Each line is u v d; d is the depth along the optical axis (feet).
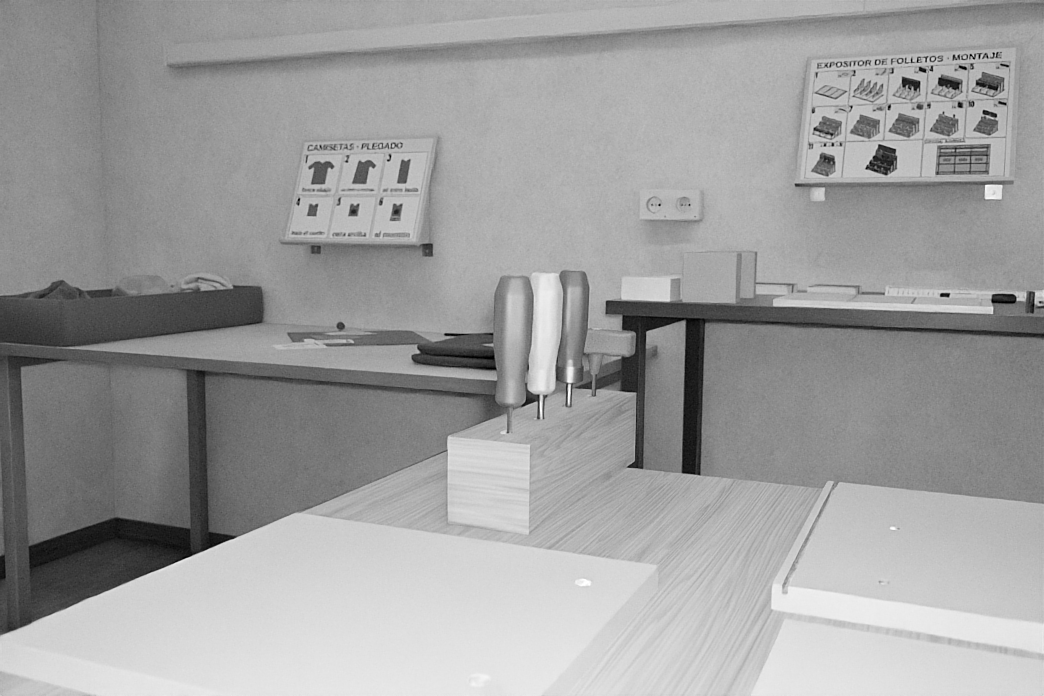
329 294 9.580
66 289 8.038
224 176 9.940
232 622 1.796
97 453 10.691
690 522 2.627
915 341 7.520
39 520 10.058
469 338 7.463
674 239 8.180
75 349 7.610
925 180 6.983
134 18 10.195
